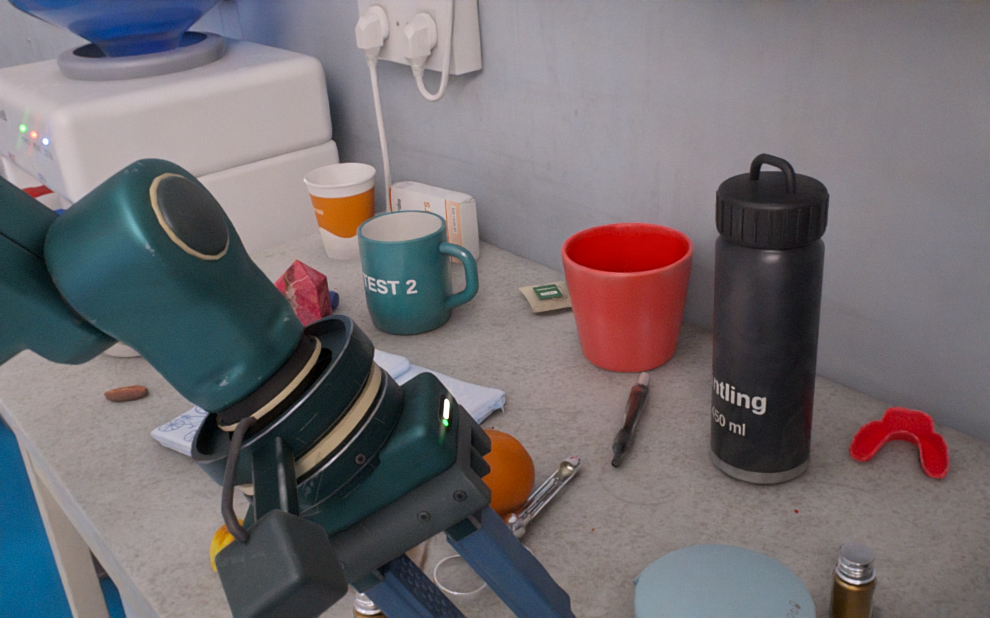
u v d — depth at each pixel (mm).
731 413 640
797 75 716
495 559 356
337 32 1199
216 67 1100
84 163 989
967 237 653
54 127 972
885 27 652
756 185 600
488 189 1057
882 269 711
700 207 829
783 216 572
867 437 688
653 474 673
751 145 768
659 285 754
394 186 1055
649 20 808
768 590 517
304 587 255
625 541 612
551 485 653
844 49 680
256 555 260
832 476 657
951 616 537
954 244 662
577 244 825
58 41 2109
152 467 721
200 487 694
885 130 675
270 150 1116
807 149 729
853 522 613
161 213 293
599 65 869
